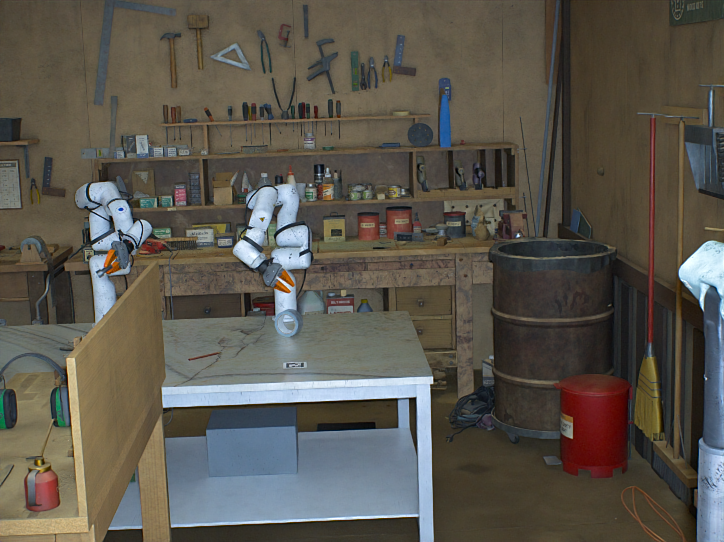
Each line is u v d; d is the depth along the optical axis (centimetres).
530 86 659.8
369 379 386.8
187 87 651.4
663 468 455.7
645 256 506.6
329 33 649.6
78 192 465.8
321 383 386.4
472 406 587.1
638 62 505.4
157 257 609.0
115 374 283.4
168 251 629.6
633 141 518.6
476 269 614.0
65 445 293.6
